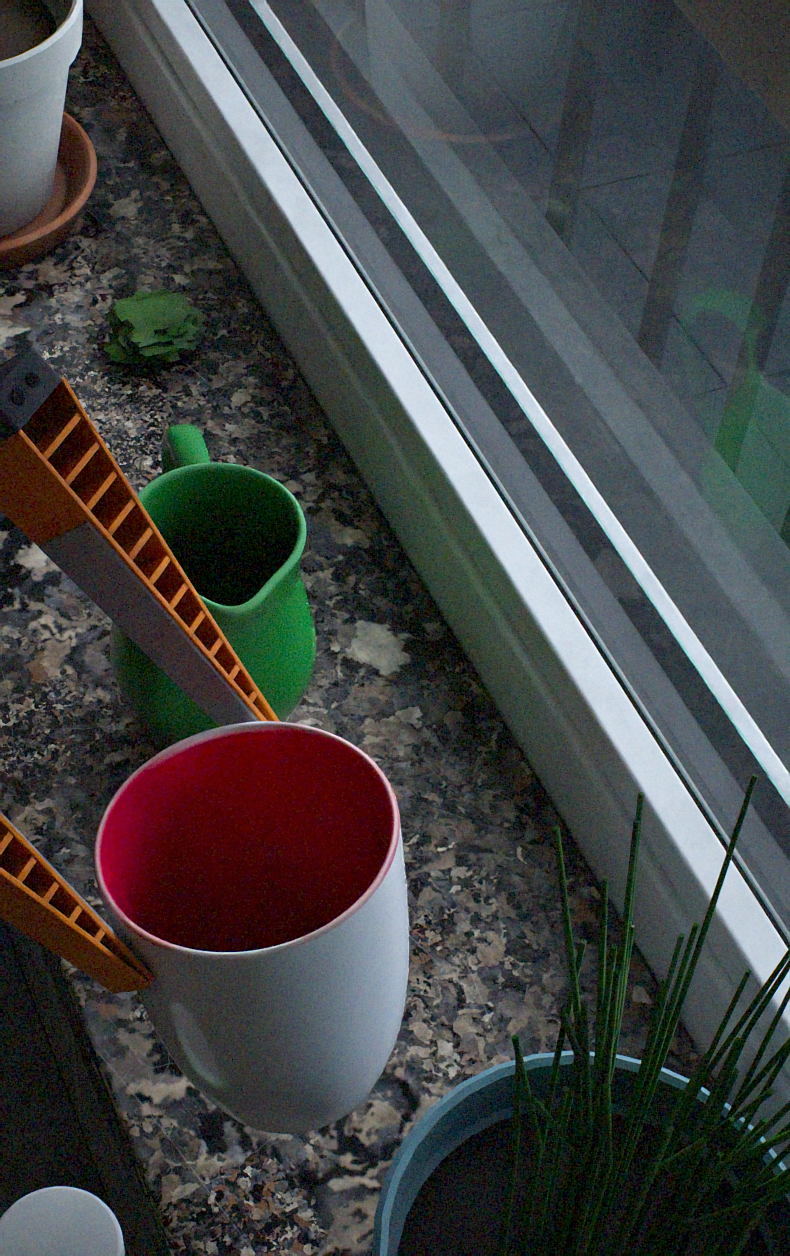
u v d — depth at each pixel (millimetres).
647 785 716
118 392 900
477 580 796
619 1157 519
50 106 908
